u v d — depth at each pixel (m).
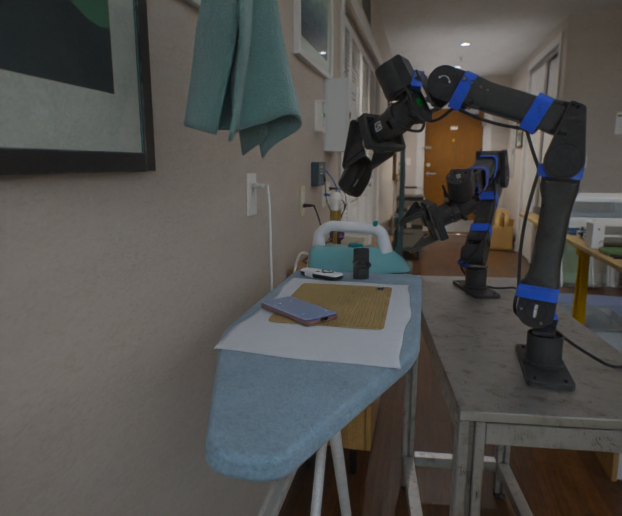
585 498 1.766
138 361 0.857
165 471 0.966
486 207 1.486
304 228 2.015
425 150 8.211
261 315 0.946
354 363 0.717
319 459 1.074
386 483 1.855
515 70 7.374
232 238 1.258
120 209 0.789
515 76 7.357
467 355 0.989
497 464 1.743
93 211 0.725
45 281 0.638
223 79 0.682
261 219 1.477
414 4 4.297
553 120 0.831
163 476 0.959
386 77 0.955
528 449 2.070
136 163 0.784
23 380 0.609
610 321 2.965
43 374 0.641
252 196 1.371
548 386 0.842
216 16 0.677
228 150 1.210
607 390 0.834
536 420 0.754
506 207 7.690
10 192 0.579
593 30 4.573
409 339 0.816
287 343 0.798
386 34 5.286
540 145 5.693
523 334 1.109
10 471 0.595
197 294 1.074
